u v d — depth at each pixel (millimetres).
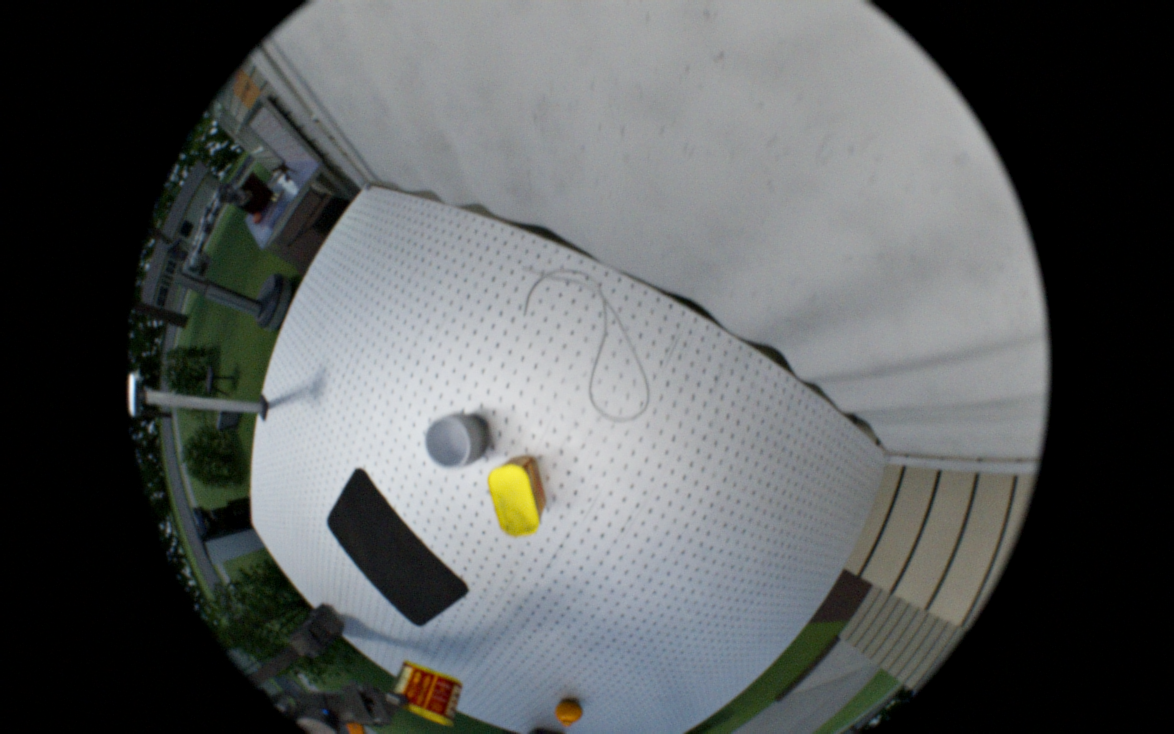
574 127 201
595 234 371
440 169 348
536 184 335
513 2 66
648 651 332
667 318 427
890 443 368
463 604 344
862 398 329
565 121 197
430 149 298
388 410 396
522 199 379
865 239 132
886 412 309
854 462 392
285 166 676
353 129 265
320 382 398
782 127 107
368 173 444
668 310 429
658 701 295
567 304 427
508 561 364
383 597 331
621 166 222
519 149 269
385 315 421
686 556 369
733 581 359
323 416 388
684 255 322
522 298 427
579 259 439
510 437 395
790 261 225
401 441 389
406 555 352
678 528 377
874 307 191
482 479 384
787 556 364
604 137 196
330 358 406
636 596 356
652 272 398
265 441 366
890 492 422
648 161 202
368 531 354
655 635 340
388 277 432
